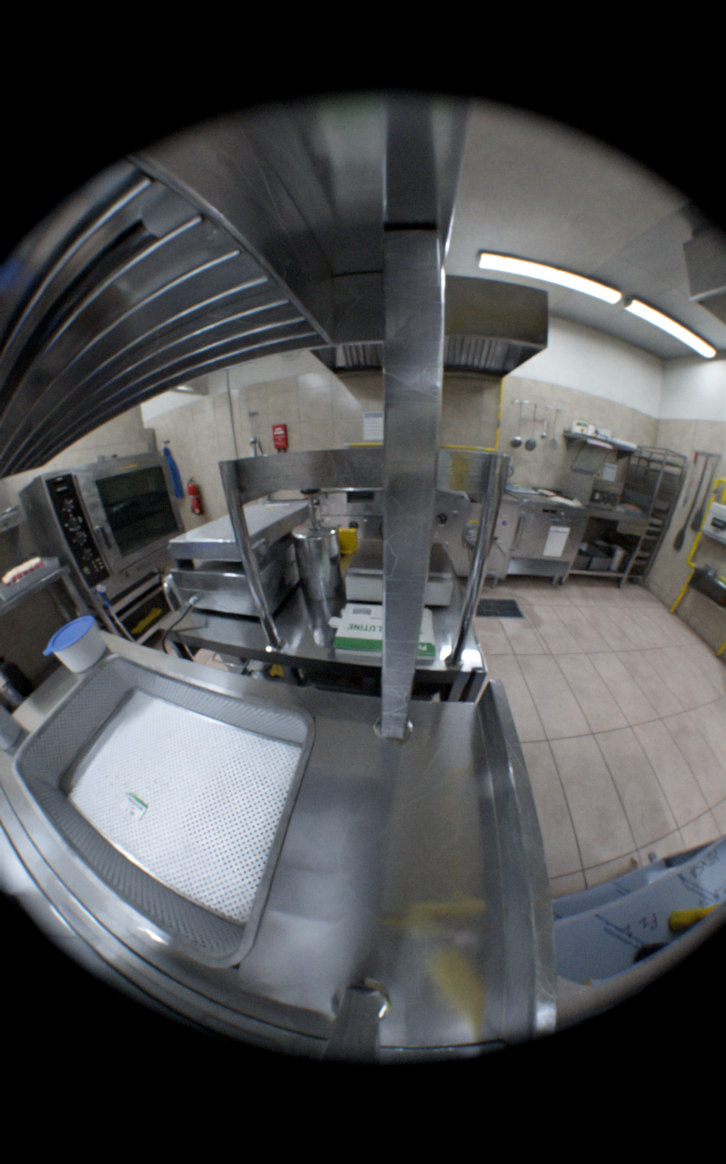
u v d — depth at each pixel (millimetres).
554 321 1473
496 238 706
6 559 594
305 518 716
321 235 57
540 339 1013
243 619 515
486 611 1923
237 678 349
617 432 1901
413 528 135
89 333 62
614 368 1550
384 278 71
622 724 902
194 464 2737
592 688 1156
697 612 1382
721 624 1086
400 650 186
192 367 113
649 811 474
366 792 216
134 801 196
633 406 1696
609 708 1010
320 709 312
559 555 2008
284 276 53
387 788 220
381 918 102
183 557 466
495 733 236
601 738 872
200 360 123
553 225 447
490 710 264
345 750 261
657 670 1146
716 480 1089
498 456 232
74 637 288
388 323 83
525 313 941
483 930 82
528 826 133
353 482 288
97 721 281
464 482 272
